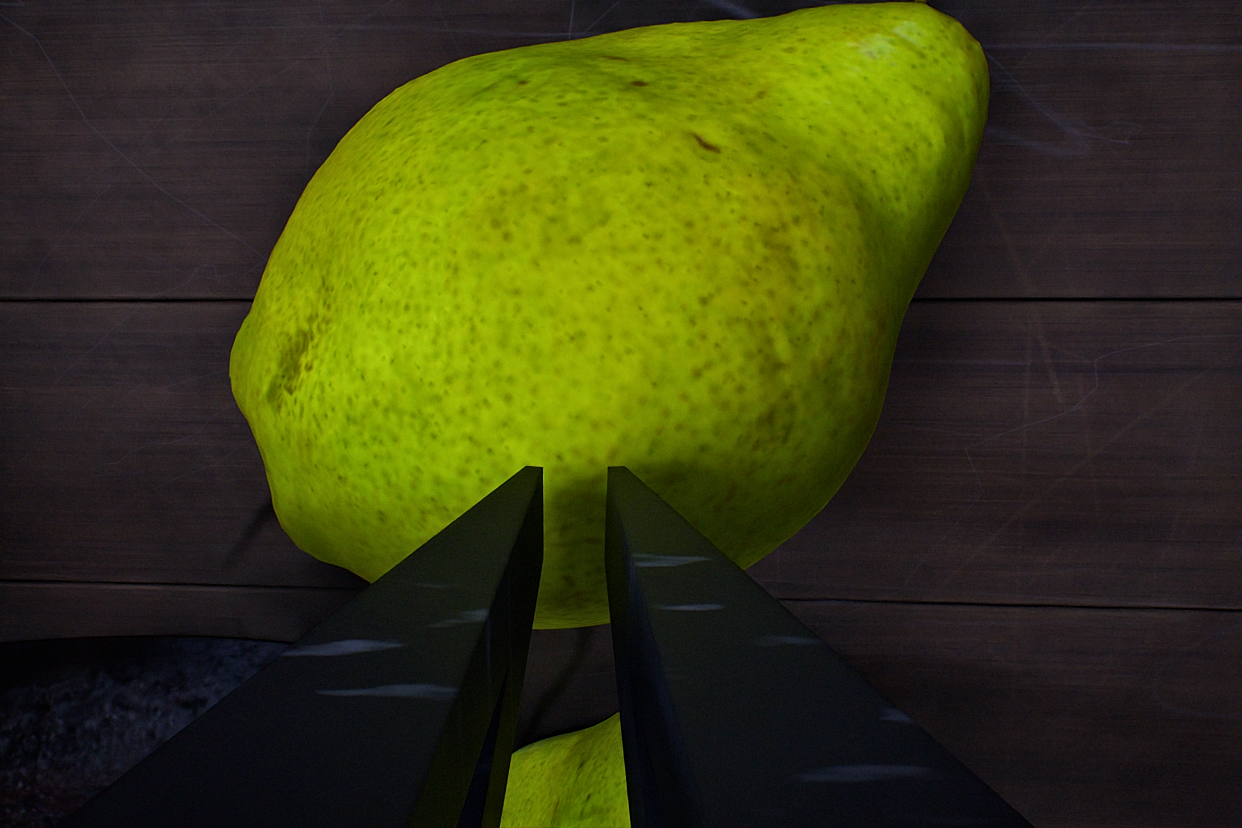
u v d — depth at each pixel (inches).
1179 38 5.94
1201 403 7.06
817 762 2.60
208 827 2.36
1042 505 7.57
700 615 3.17
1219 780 8.78
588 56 5.09
